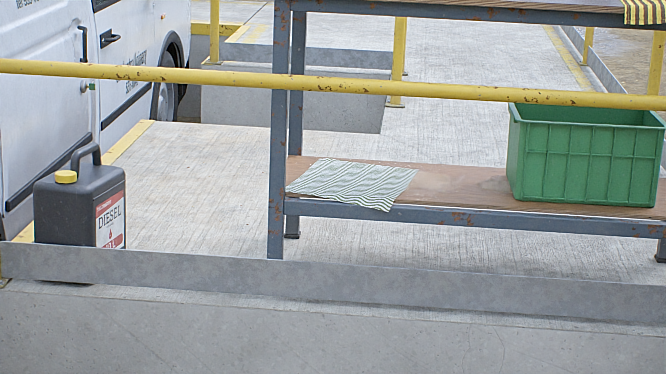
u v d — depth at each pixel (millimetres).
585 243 3626
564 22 2892
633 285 2965
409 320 2989
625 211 3068
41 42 4271
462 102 5577
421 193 3149
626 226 3020
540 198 3103
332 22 7905
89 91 4852
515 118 3076
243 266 3034
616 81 5653
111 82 5195
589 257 3501
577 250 3558
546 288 2985
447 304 3018
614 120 3320
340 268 3015
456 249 3519
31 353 3098
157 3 6054
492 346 2989
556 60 6825
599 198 3104
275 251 3110
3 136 3868
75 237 3061
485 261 3427
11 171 3961
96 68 2909
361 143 4725
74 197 3032
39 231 3084
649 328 2991
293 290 3041
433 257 3442
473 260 3431
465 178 3311
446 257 3447
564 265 3423
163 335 3054
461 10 2904
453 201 3090
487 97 2850
